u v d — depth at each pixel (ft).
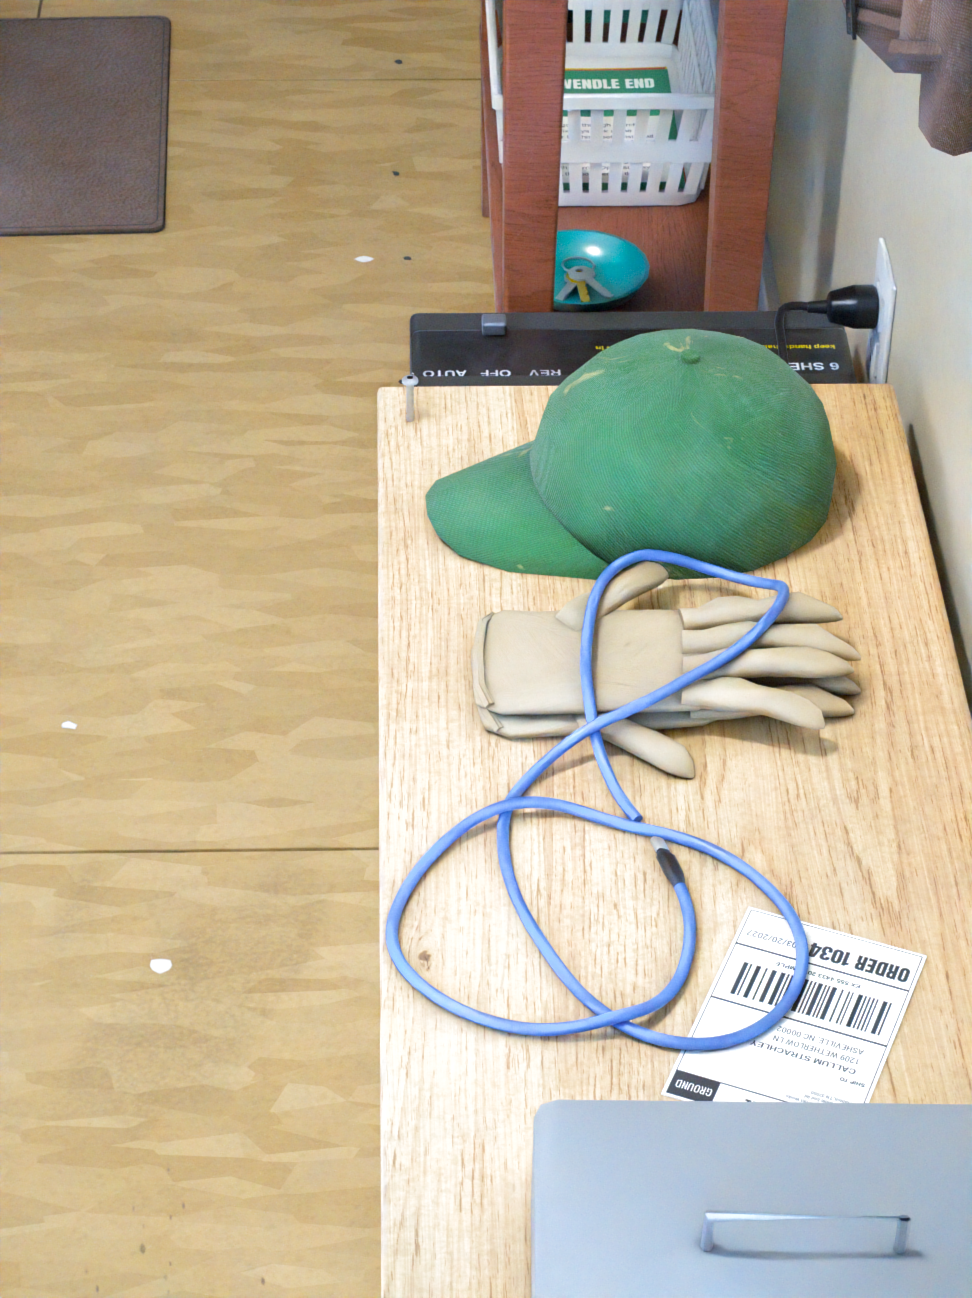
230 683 8.343
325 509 8.956
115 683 8.336
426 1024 5.346
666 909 5.574
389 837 5.712
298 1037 7.333
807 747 5.925
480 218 10.212
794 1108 4.906
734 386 6.279
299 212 10.226
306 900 7.695
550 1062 5.280
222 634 8.505
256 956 7.540
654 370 6.301
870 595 6.293
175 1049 7.297
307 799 7.986
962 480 6.358
